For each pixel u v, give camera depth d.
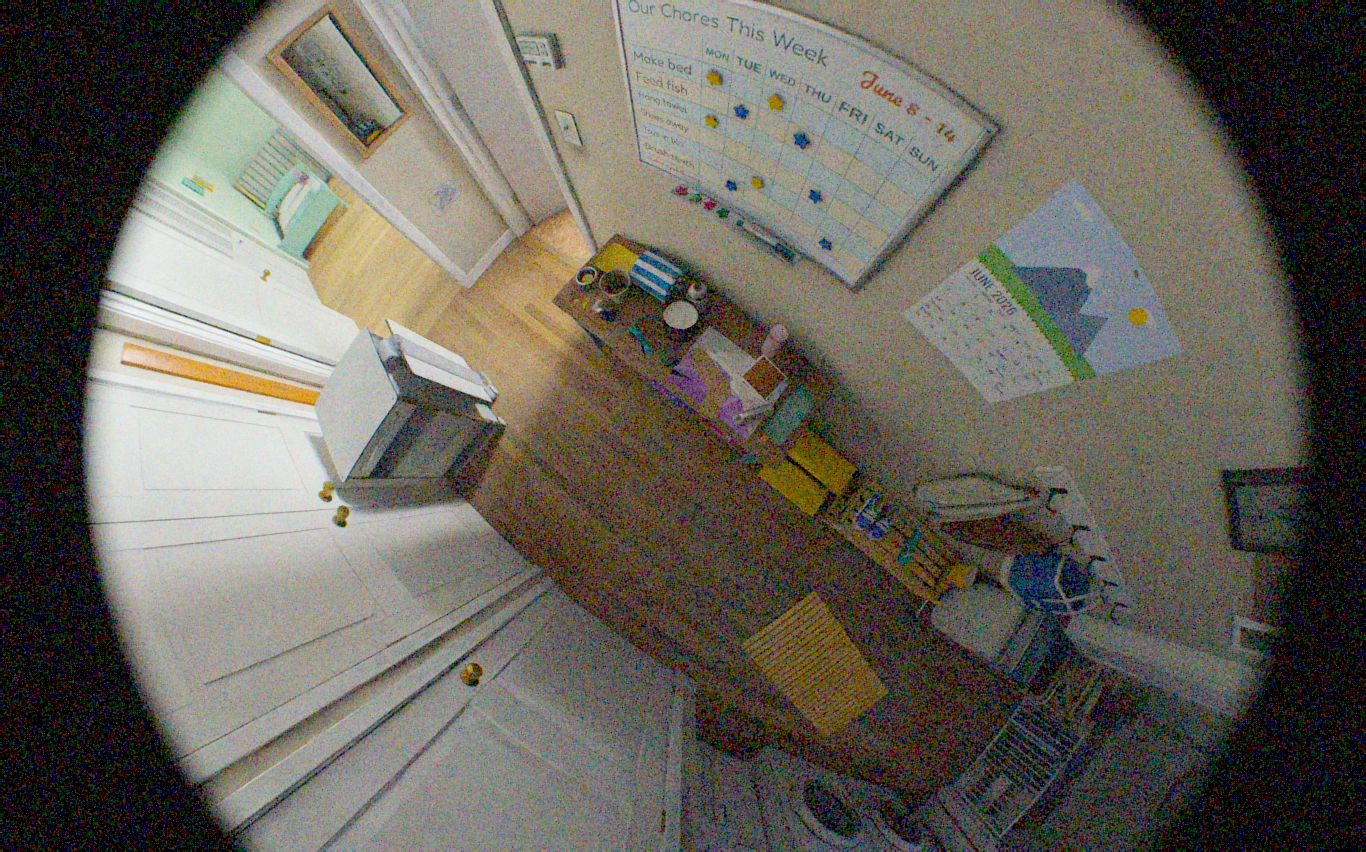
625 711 1.123
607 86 0.450
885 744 1.630
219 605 0.229
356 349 0.895
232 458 0.455
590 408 1.777
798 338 0.968
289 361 0.904
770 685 1.670
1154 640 0.402
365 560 0.786
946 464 0.921
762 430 0.989
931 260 0.431
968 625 1.239
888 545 1.468
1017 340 0.406
